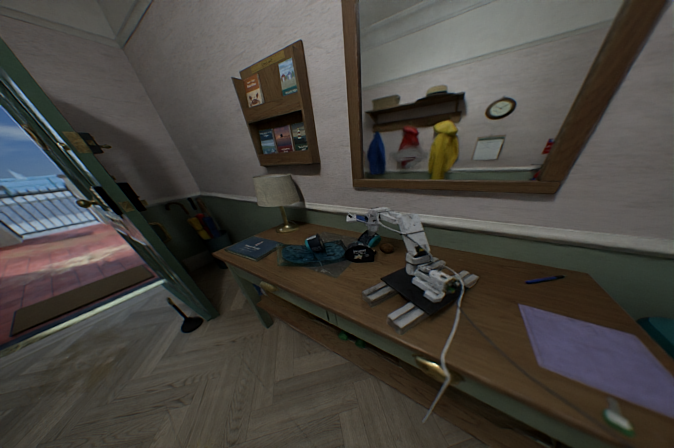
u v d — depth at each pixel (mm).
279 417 734
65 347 1093
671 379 293
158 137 1411
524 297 468
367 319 436
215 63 856
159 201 1478
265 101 806
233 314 1247
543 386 293
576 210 486
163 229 936
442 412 544
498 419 479
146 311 1325
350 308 470
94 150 681
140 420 753
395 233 822
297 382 844
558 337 367
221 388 842
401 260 662
